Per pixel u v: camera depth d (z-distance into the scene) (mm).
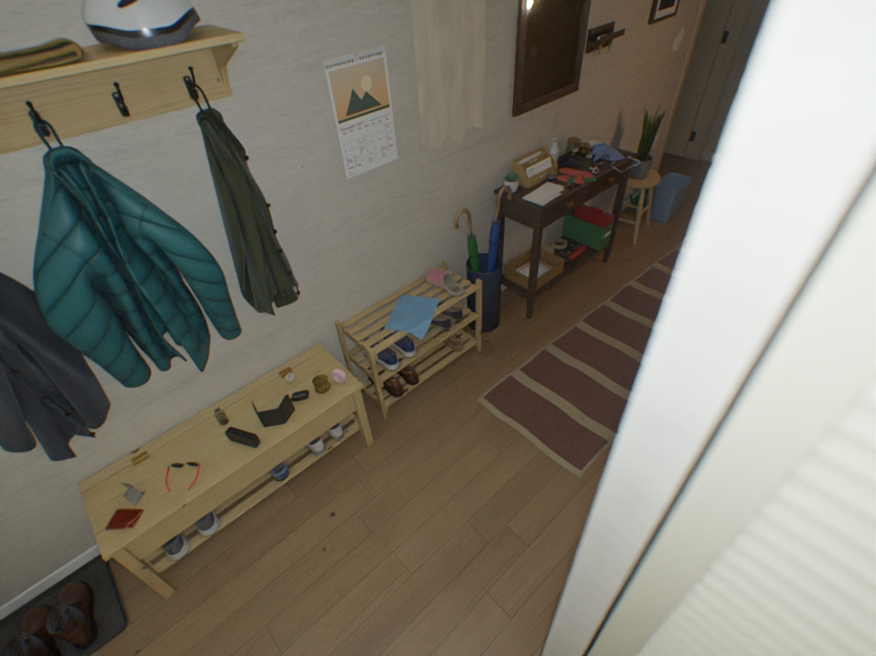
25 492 1705
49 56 1060
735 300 296
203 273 1513
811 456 326
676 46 3291
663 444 406
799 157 236
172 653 1771
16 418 1410
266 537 2070
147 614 1875
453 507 2118
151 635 1820
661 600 537
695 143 4518
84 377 1547
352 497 2184
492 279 2683
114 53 1160
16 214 1317
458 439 2383
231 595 1905
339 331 2324
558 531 2012
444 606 1826
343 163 1928
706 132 4412
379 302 2448
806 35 213
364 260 2267
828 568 358
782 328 365
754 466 352
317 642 1764
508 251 3093
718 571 446
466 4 1973
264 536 2074
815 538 351
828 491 322
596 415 2436
